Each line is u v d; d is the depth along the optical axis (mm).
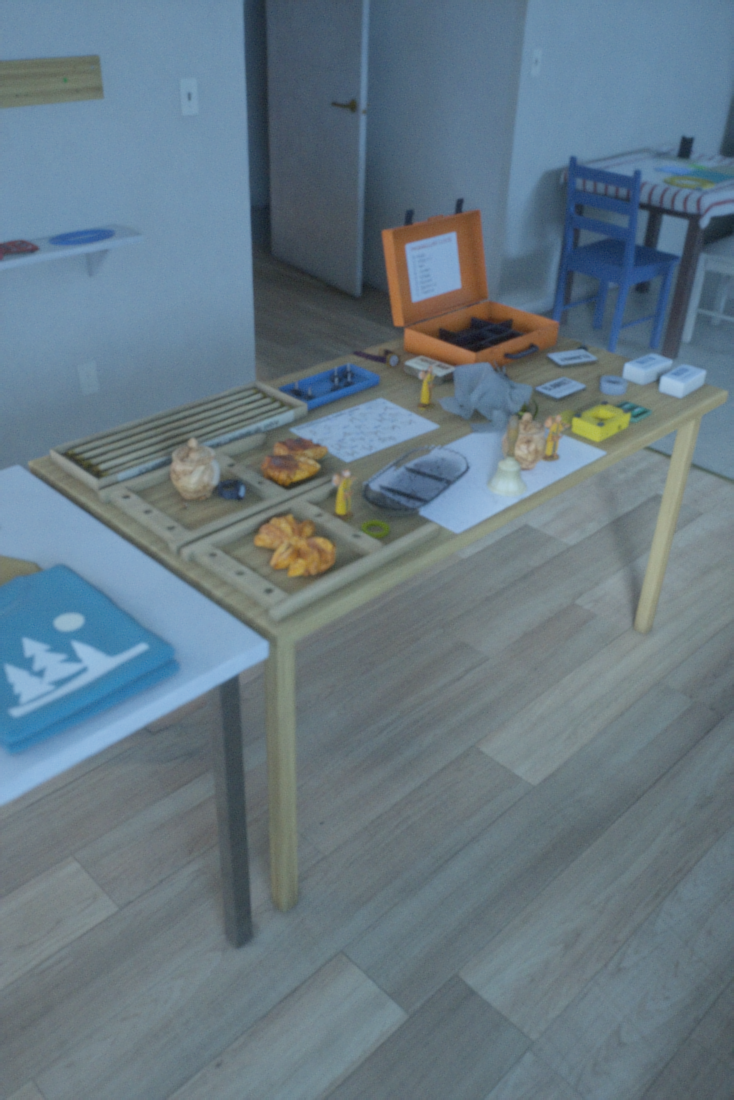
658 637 2826
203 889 2046
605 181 4254
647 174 4663
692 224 4358
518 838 2185
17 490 1914
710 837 2204
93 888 2040
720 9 5260
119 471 1949
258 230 6438
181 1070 1723
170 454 1999
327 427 2194
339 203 5186
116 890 2037
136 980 1866
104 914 1987
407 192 5054
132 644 1457
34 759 1306
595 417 2237
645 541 3272
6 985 1850
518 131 4485
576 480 2054
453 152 4754
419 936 1965
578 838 2190
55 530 1793
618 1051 1776
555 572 3098
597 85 4766
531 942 1961
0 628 1481
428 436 2172
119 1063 1731
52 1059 1734
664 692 2621
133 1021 1797
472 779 2332
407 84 4803
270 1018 1810
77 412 3416
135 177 3211
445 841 2171
